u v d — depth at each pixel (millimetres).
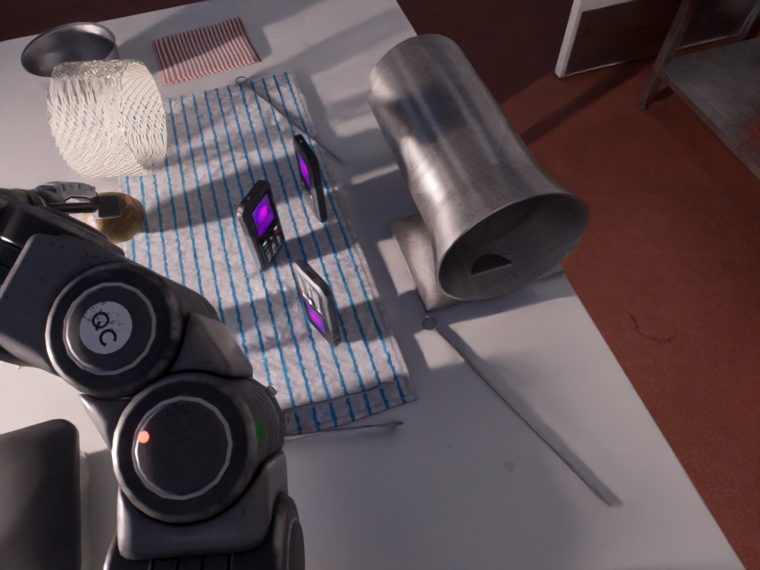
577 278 1818
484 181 603
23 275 230
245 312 732
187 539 210
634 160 2101
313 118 944
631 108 2261
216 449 210
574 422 641
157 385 217
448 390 667
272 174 869
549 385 666
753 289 1773
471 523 585
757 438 1514
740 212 1946
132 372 218
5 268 232
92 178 883
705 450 1501
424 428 643
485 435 636
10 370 701
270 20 1110
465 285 715
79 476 563
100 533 592
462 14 2668
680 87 2019
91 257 232
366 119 939
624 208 1974
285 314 728
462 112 668
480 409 653
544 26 2592
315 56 1040
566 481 605
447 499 599
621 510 587
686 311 1737
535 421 643
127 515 212
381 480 612
